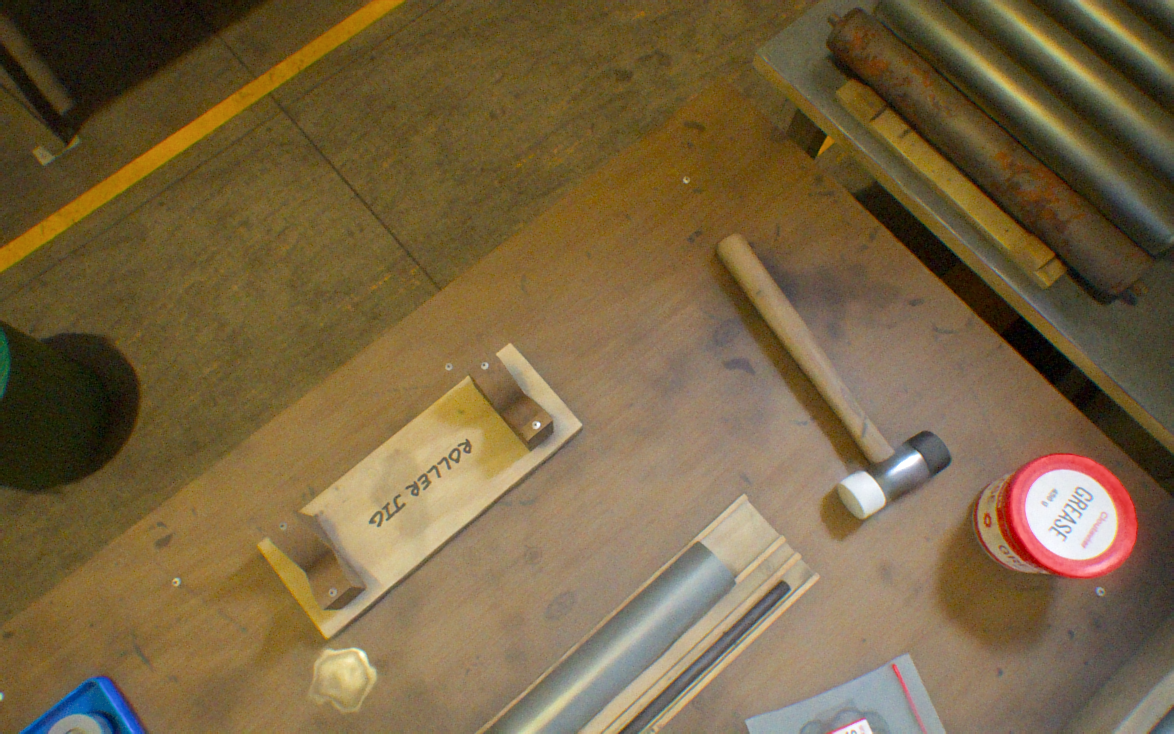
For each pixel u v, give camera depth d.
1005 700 0.694
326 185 1.792
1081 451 0.755
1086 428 0.761
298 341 1.690
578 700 0.639
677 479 0.747
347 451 0.753
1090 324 0.790
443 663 0.702
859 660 0.703
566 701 0.638
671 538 0.732
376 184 1.793
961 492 0.744
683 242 0.813
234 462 0.750
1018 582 0.722
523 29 1.908
